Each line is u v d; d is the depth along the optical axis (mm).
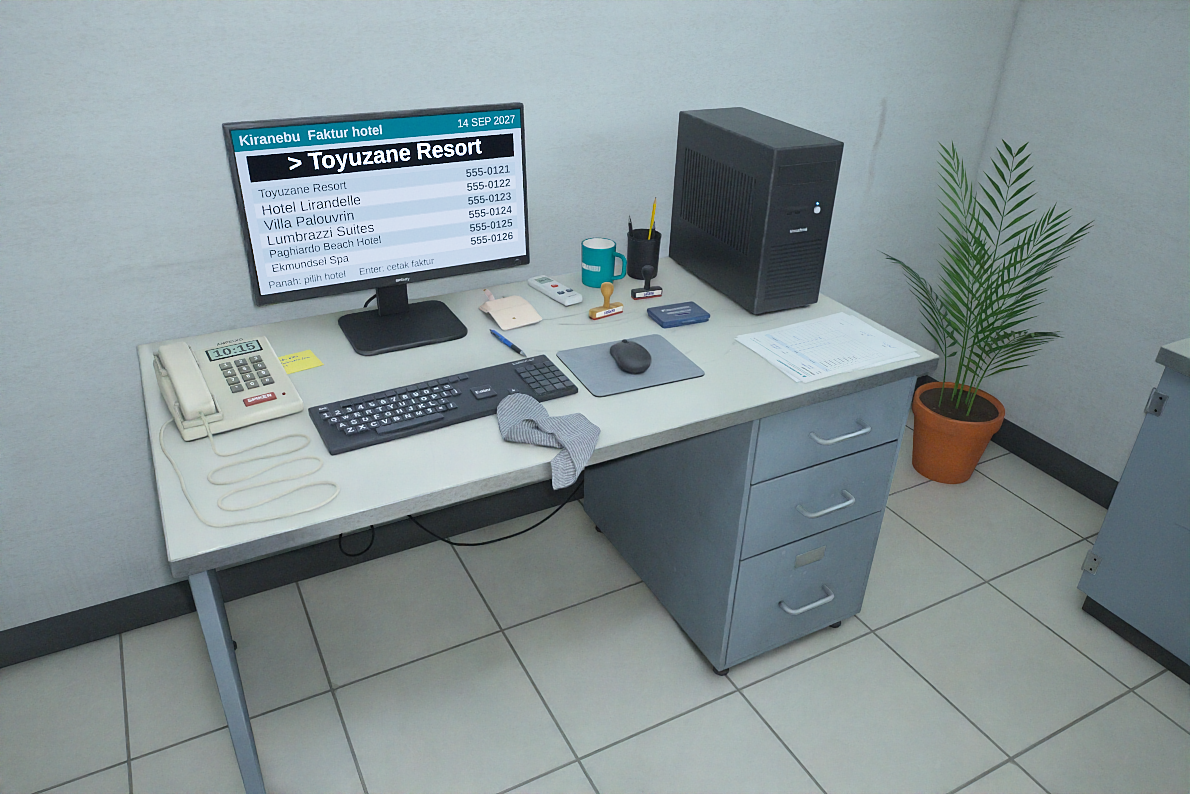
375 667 1929
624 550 2187
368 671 1919
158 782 1663
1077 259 2451
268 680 1888
